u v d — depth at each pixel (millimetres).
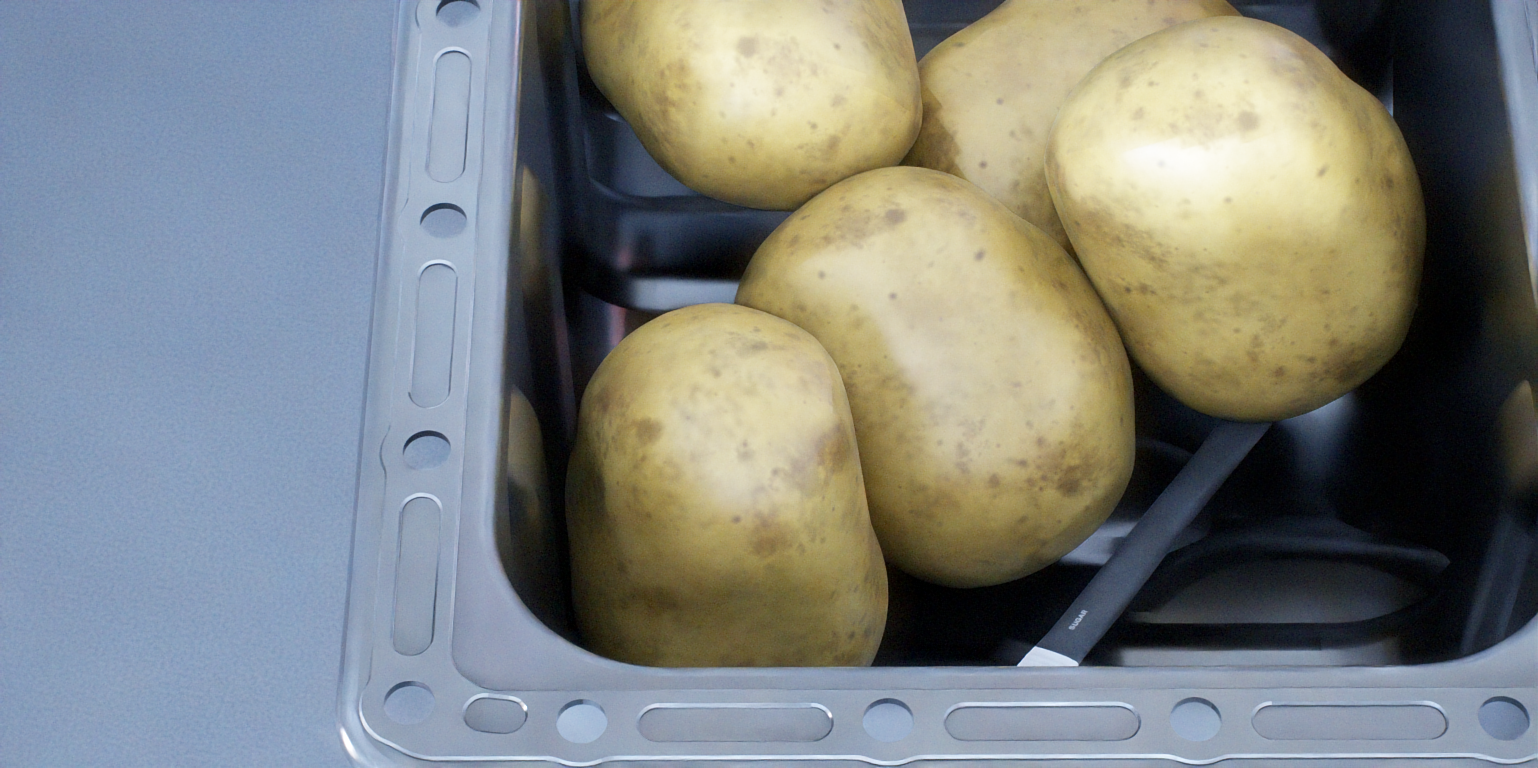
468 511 688
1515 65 750
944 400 774
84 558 838
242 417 861
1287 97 759
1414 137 850
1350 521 837
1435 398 822
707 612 746
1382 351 794
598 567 758
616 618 759
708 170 795
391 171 737
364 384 708
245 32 933
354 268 887
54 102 920
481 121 743
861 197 780
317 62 927
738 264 878
